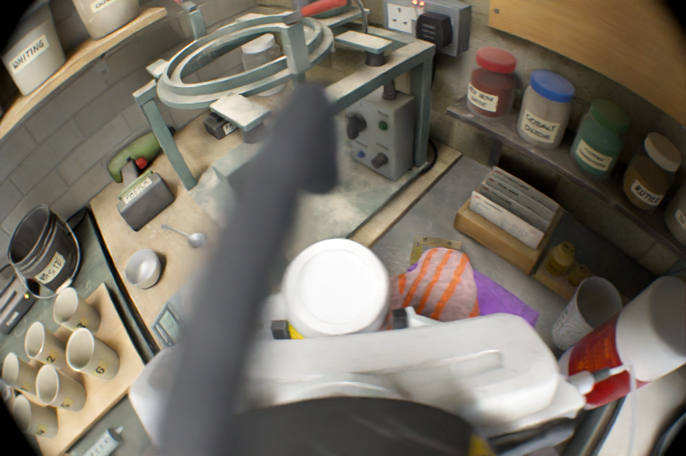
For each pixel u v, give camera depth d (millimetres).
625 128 320
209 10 705
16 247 482
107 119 661
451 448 63
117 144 718
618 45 292
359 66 718
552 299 468
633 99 335
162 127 534
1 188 483
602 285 368
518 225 476
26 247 515
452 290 442
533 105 392
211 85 346
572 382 120
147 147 731
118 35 419
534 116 399
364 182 618
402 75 651
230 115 320
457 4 434
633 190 339
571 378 122
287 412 73
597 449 245
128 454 363
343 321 200
